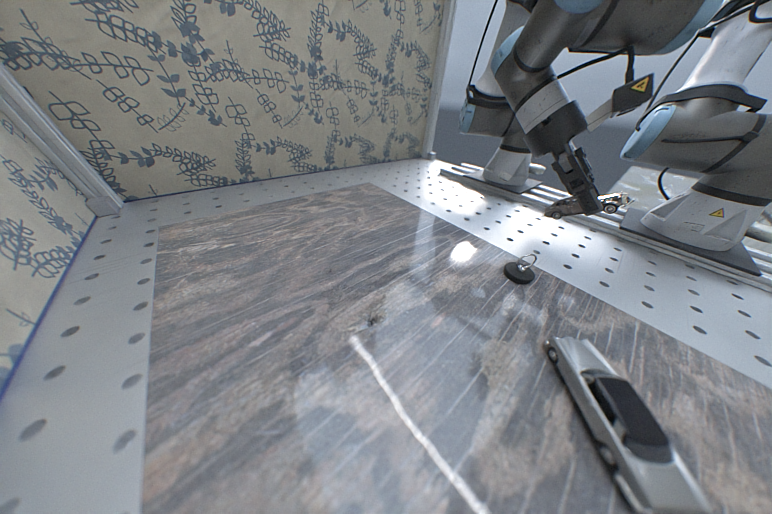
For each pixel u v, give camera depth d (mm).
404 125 727
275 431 143
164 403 151
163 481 121
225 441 137
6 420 137
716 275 331
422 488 126
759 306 279
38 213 244
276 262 283
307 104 505
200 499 117
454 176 648
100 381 159
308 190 499
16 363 162
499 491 127
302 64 456
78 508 111
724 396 181
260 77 424
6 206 211
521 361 195
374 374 177
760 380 195
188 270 260
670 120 317
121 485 119
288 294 240
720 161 307
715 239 335
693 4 194
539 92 286
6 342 163
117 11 286
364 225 379
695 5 194
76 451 128
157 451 131
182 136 397
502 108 452
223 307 220
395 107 666
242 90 417
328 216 398
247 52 392
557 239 388
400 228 379
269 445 137
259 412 151
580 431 154
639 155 358
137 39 309
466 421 155
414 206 461
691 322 248
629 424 135
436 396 167
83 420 140
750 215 312
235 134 448
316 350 190
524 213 474
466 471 134
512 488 129
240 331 200
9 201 217
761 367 206
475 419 156
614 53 237
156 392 156
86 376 161
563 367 178
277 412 152
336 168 649
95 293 224
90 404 148
